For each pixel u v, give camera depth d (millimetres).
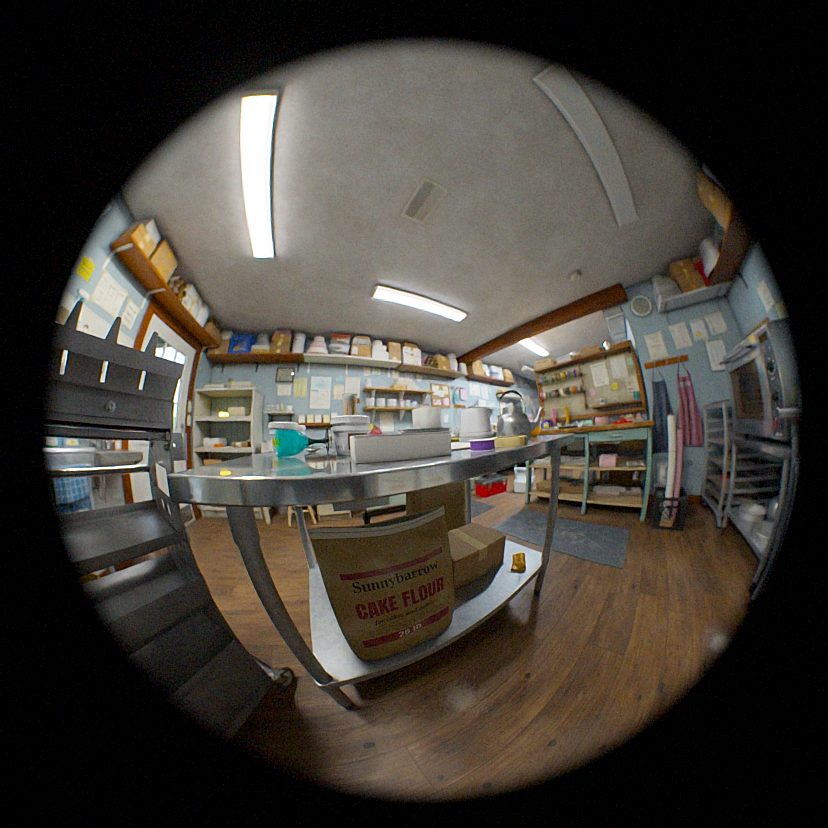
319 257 1051
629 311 1046
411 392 2995
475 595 520
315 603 434
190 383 1072
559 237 799
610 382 1456
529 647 324
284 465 269
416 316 2205
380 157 361
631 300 983
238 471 180
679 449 553
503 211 717
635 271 728
